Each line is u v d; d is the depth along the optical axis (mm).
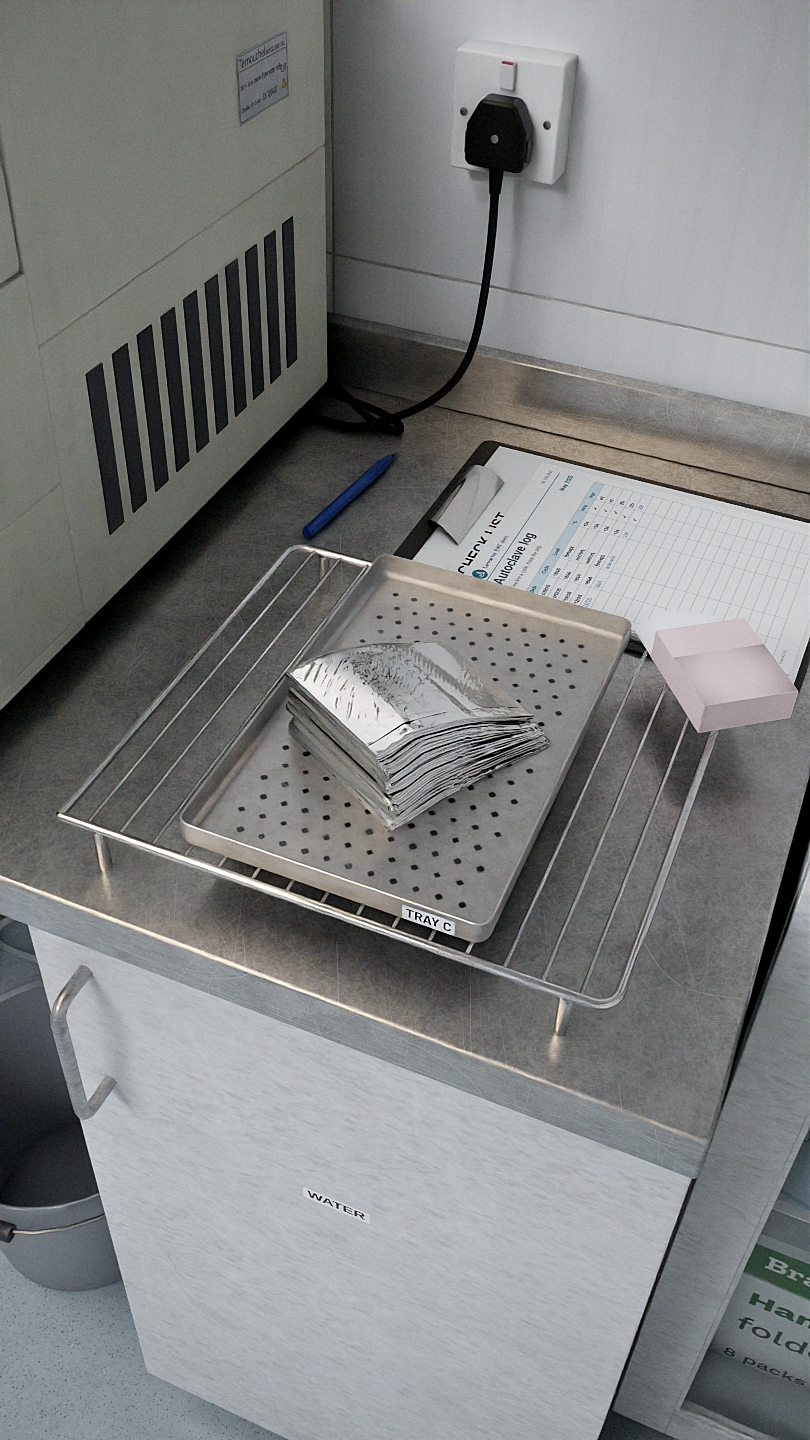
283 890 701
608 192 1012
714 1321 1129
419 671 781
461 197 1061
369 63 1022
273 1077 821
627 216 1018
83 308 783
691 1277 1089
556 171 991
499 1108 740
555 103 955
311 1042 776
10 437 752
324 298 1101
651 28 928
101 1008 853
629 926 738
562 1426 987
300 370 1097
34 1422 1365
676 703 882
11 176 689
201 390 945
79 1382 1396
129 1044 870
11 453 757
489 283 1046
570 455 1119
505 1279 871
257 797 750
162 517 947
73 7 696
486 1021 687
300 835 730
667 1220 745
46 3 676
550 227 1048
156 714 856
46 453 790
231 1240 1012
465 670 812
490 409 1154
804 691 896
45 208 723
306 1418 1206
